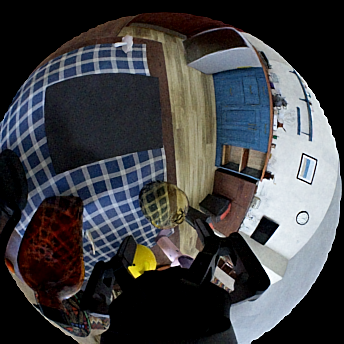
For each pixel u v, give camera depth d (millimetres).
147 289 54
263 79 502
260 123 895
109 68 105
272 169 1271
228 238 79
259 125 919
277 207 1329
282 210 1240
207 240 85
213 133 1486
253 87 680
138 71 137
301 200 867
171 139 253
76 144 134
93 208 200
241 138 1220
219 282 2829
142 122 186
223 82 965
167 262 519
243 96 881
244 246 63
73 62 54
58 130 105
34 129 77
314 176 571
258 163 1456
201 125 1279
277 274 960
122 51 91
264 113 782
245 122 1061
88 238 212
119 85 129
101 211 214
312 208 648
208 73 907
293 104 475
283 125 825
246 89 772
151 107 182
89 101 116
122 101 148
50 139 101
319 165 430
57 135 107
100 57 79
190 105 1057
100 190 198
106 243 249
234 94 963
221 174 1792
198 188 1758
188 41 468
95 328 486
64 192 153
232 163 1843
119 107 150
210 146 1552
